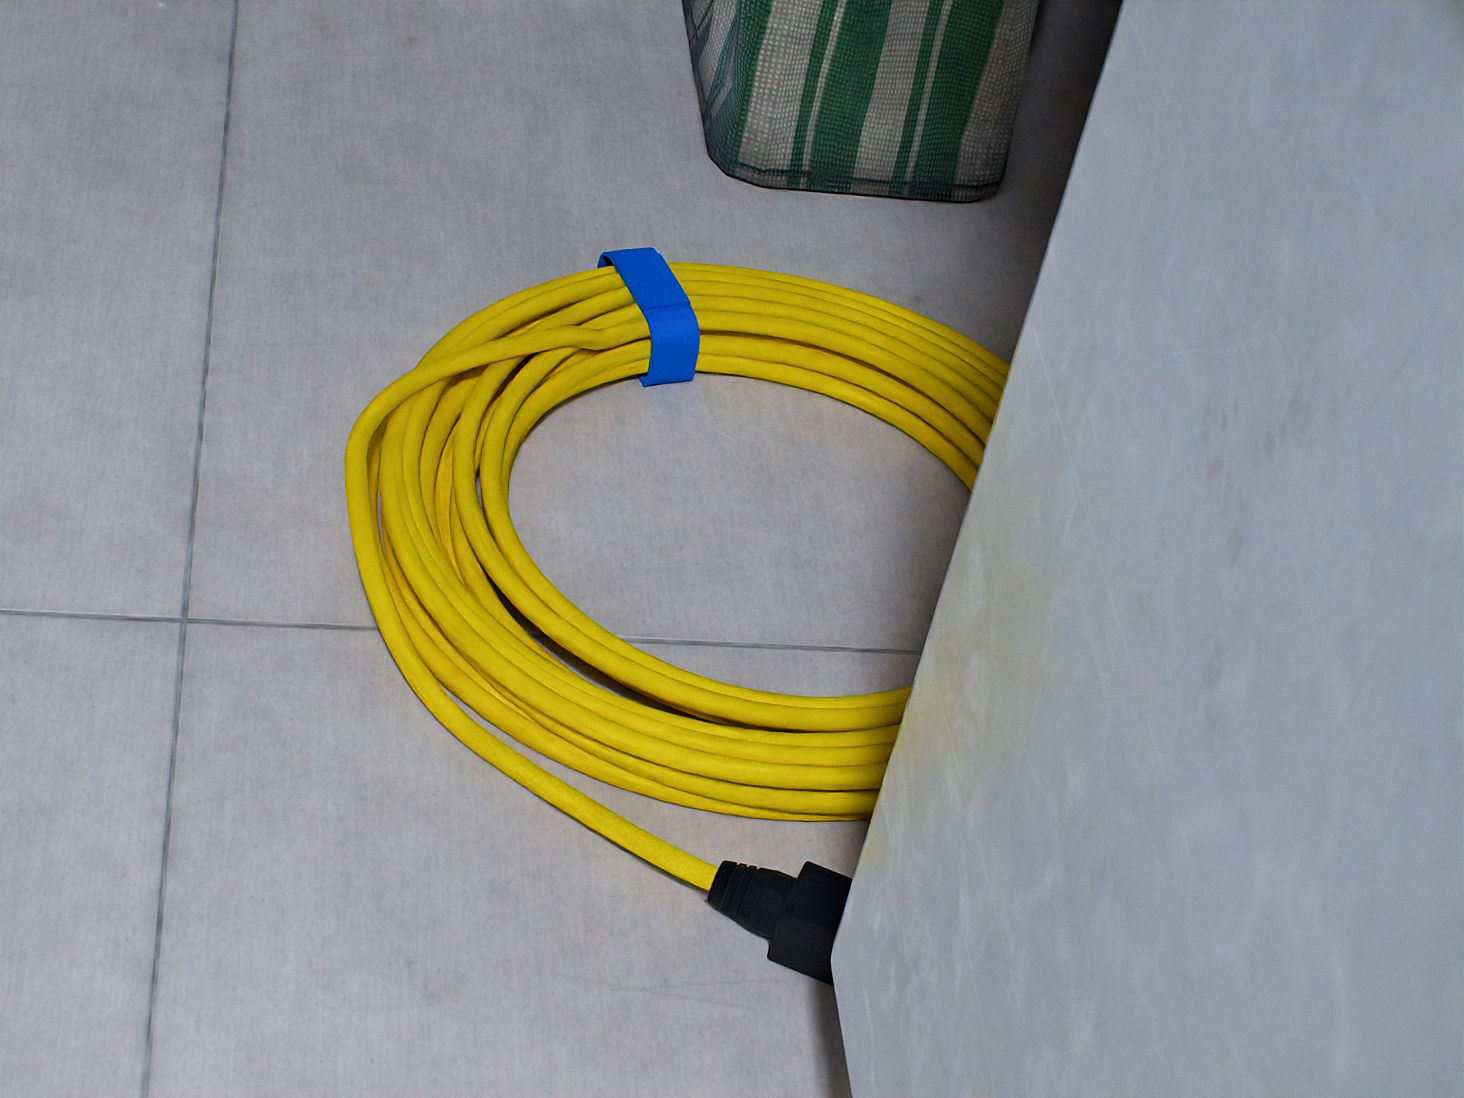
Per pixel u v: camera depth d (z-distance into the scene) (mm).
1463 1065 409
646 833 978
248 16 1401
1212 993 516
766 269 1305
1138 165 587
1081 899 600
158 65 1350
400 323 1219
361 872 962
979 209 1381
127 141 1293
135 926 925
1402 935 433
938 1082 714
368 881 959
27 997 894
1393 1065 434
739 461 1185
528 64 1414
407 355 1201
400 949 938
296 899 947
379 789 995
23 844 945
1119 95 603
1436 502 429
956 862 708
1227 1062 507
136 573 1061
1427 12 442
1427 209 438
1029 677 650
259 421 1147
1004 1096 652
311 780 992
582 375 1184
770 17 1296
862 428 1219
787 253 1319
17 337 1162
